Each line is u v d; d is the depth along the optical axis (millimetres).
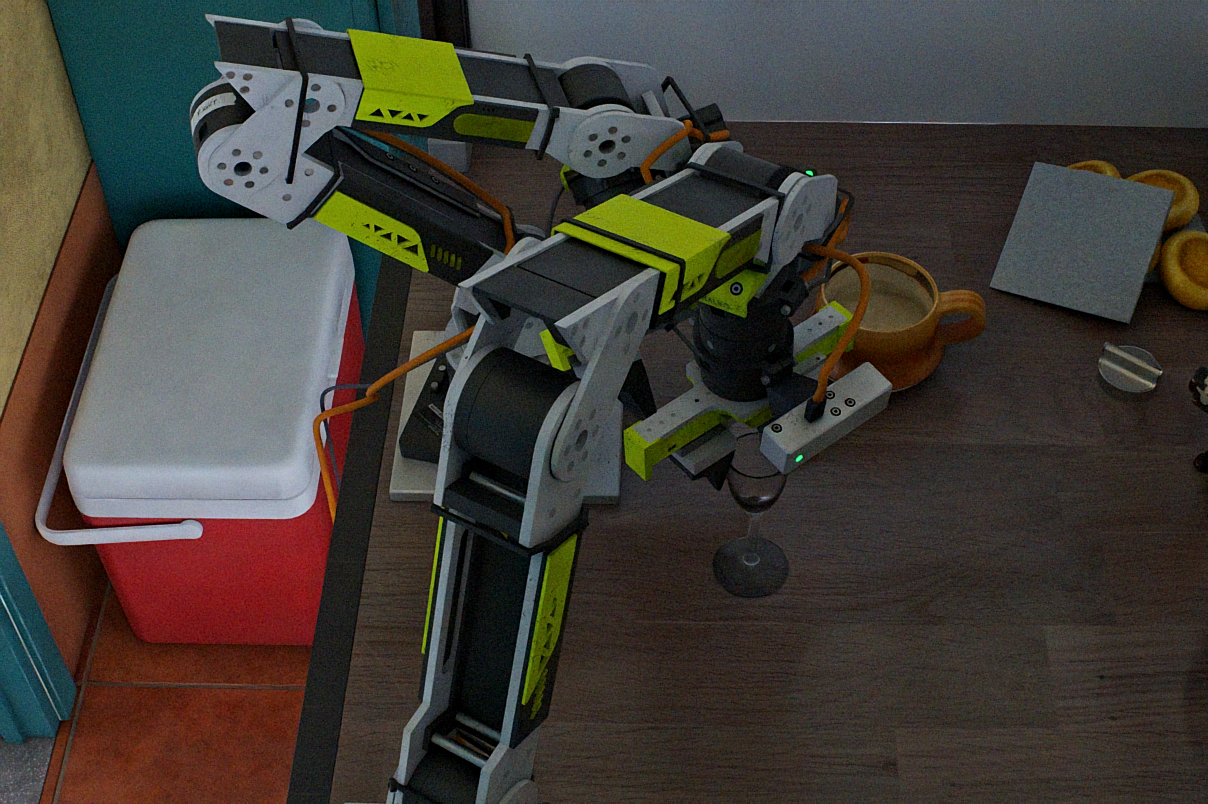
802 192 1013
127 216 2441
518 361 858
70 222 2274
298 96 1076
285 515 2092
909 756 1177
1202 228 1535
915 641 1243
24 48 2098
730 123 1656
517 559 933
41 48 2158
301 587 2206
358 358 2442
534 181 1602
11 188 2064
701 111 1225
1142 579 1276
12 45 2057
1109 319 1465
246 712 2238
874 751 1181
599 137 1168
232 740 2209
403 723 1203
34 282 2147
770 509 1330
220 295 2244
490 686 978
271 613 2252
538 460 839
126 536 2109
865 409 1088
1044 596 1267
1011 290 1482
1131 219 1464
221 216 2439
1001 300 1483
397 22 2271
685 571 1290
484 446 853
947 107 1637
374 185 1159
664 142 1172
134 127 2321
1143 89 1612
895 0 1550
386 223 1171
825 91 1628
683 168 1202
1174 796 1149
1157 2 1539
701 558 1298
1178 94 1614
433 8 1525
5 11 2030
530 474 844
